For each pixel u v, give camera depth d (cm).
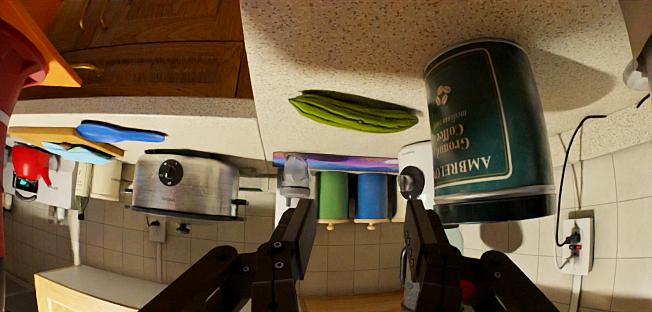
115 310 54.6
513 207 15.6
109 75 44.3
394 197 97.1
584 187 35.6
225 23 50.6
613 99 23.8
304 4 17.6
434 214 11.4
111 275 79.0
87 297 53.3
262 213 99.7
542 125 17.2
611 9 10.4
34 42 16.8
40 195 75.0
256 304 6.2
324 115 31.7
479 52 19.2
